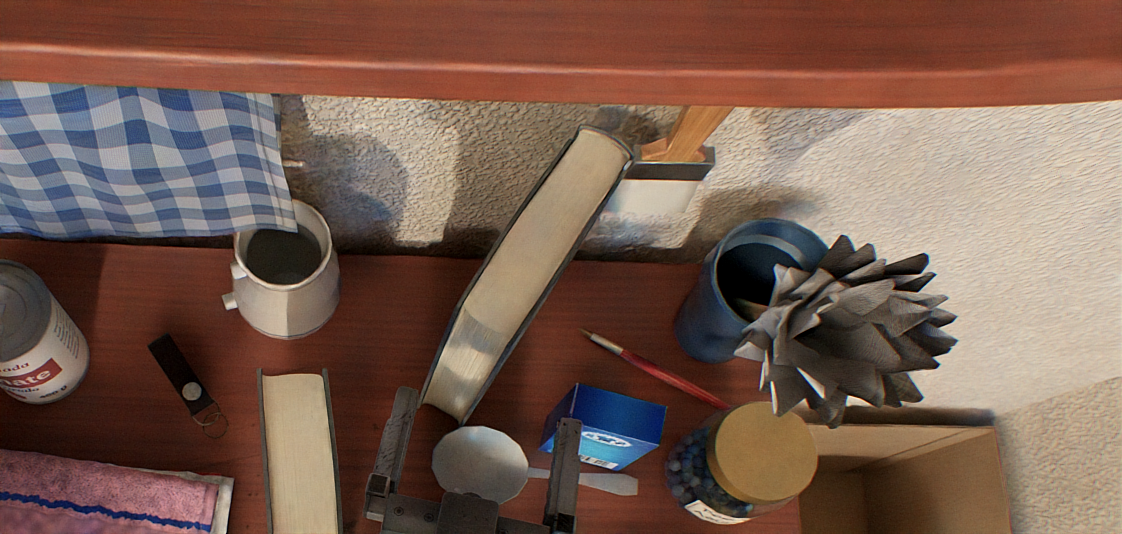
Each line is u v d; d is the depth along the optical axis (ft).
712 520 2.359
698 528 2.454
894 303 1.587
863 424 4.095
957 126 2.072
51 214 2.031
